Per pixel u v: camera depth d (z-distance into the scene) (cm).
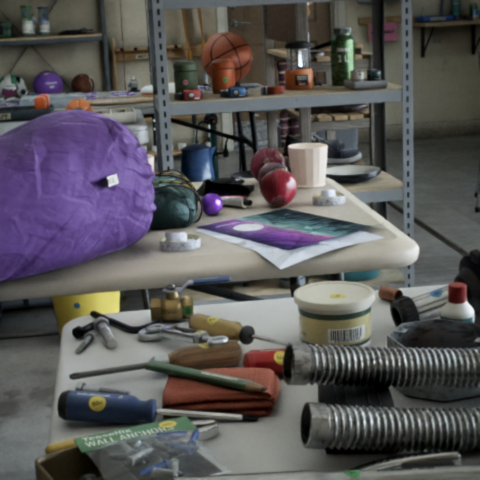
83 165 158.3
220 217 194.6
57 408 100.5
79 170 157.6
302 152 217.3
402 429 88.4
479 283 122.7
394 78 791.5
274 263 163.5
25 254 152.6
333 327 116.9
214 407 101.0
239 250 168.4
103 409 99.9
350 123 416.1
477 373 97.5
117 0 751.3
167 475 80.8
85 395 100.7
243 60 464.9
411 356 97.3
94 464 89.4
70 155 157.6
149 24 379.4
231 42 463.0
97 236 161.6
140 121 359.2
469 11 770.6
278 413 101.8
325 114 422.4
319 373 95.0
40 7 722.6
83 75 732.3
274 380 105.3
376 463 86.8
